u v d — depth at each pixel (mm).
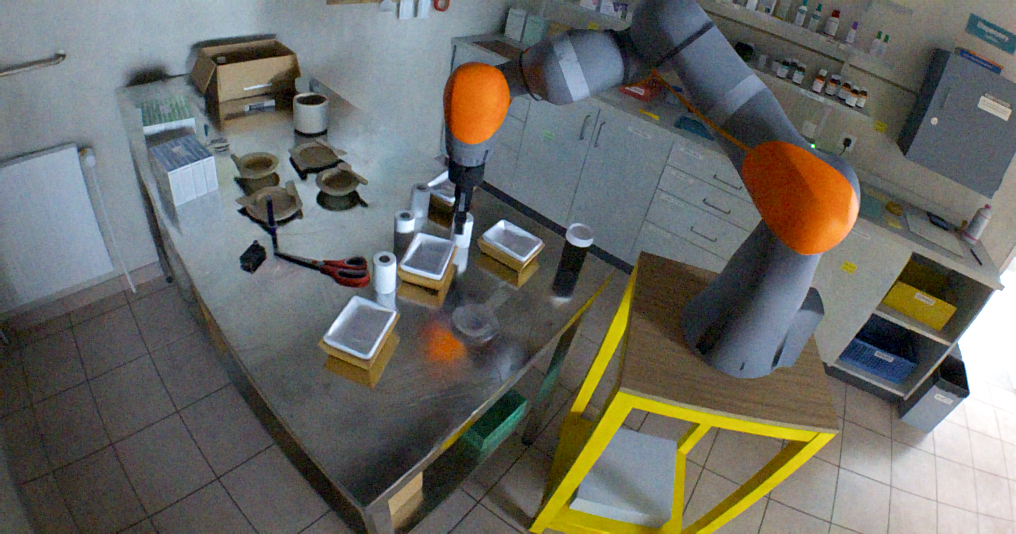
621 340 1912
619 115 2105
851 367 1790
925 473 1269
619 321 1116
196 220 755
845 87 1927
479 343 736
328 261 789
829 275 1749
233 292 644
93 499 485
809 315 751
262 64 1292
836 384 1813
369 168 1145
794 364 791
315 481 822
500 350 733
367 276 789
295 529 799
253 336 584
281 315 646
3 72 629
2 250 672
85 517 408
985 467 1227
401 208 1031
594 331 1932
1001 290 1301
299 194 956
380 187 1083
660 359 759
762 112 711
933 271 1784
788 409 678
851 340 1811
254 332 592
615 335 1136
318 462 446
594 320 1998
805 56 2080
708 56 741
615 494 1012
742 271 762
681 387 703
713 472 1328
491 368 692
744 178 717
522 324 804
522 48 2699
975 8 1578
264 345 579
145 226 1294
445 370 662
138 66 1128
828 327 1784
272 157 1004
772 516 1147
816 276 1782
